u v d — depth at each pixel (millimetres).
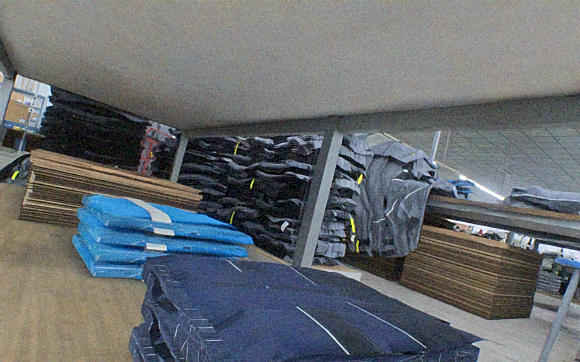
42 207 960
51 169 968
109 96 1556
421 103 713
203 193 2305
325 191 940
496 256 2048
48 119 1768
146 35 724
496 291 2060
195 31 644
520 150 11057
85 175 1020
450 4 398
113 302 554
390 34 490
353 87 720
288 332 269
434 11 417
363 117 873
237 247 857
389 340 319
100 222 702
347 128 910
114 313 515
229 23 579
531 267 2427
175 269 401
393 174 2592
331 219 1534
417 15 432
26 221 937
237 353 240
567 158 10686
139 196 1131
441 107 703
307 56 628
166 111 1567
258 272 453
